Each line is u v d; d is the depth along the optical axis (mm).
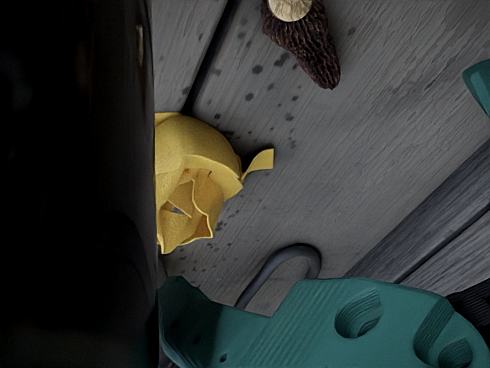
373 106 267
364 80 251
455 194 368
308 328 63
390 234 426
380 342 55
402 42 236
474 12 229
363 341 56
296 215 337
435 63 249
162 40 217
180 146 243
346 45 233
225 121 260
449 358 54
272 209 327
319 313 64
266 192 312
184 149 243
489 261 337
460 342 54
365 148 293
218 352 93
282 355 63
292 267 392
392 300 58
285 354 63
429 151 303
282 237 356
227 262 372
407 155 303
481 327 60
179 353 100
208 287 398
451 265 365
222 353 92
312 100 257
